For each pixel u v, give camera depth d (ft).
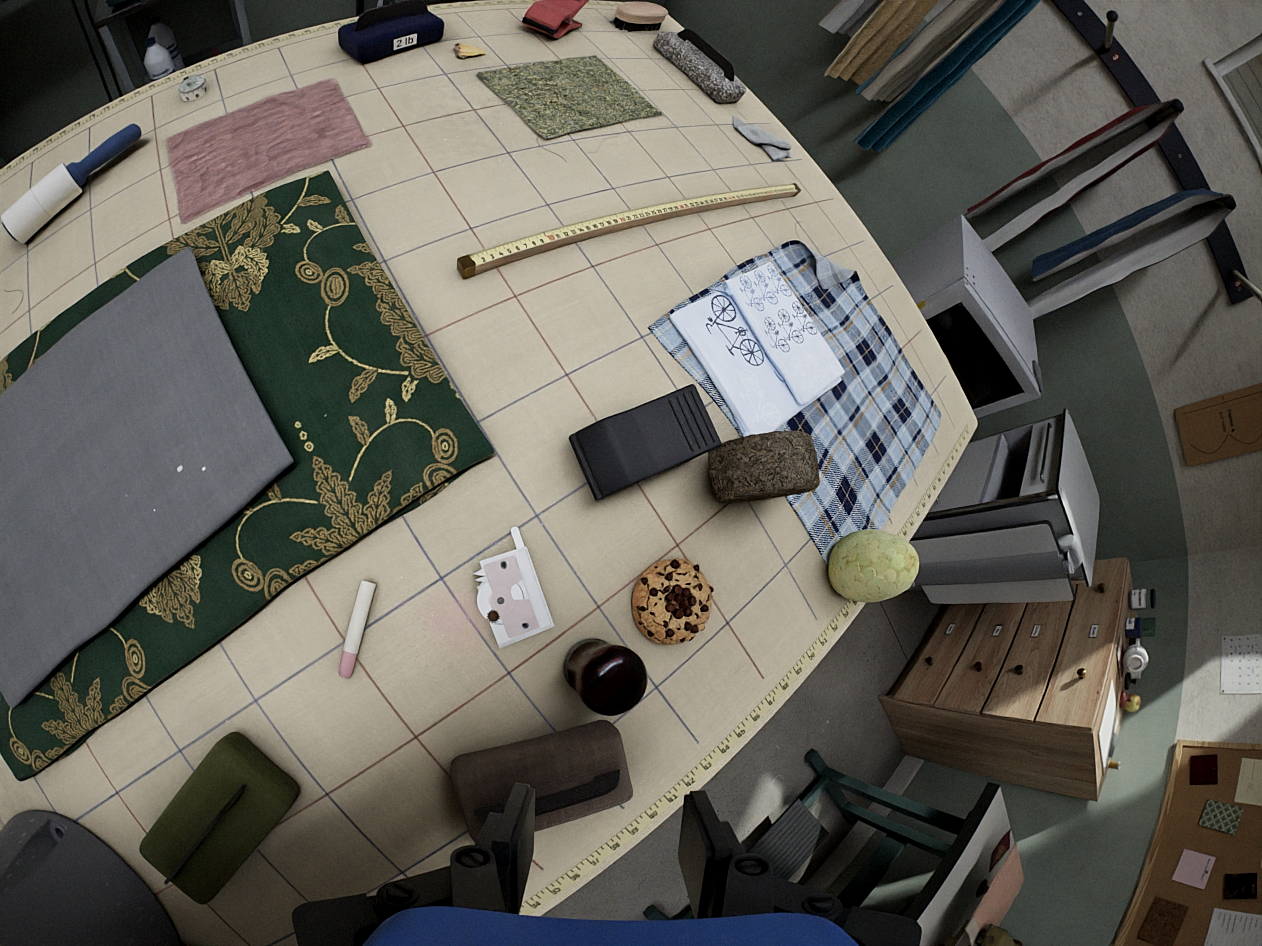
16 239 0.653
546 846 1.087
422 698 1.081
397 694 1.059
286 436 1.037
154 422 0.850
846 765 4.890
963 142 4.321
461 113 1.516
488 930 0.188
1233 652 2.244
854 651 5.271
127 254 0.924
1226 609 2.663
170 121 1.017
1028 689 3.534
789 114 6.101
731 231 1.887
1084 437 4.896
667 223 1.751
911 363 2.222
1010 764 3.596
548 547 1.303
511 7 1.807
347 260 1.193
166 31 2.181
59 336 0.756
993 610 4.985
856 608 1.692
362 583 1.062
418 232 1.349
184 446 0.881
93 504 0.738
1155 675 3.100
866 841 4.408
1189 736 2.164
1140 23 1.539
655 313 1.618
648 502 1.448
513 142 1.571
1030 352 3.488
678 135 1.943
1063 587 3.117
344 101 1.327
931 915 2.036
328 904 0.207
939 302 3.346
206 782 0.698
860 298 2.153
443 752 1.063
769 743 4.556
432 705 1.086
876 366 2.066
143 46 2.318
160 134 0.996
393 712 1.043
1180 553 3.876
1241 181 1.557
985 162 4.248
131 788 0.660
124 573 0.750
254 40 3.436
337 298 1.160
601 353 1.500
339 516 1.058
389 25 1.340
